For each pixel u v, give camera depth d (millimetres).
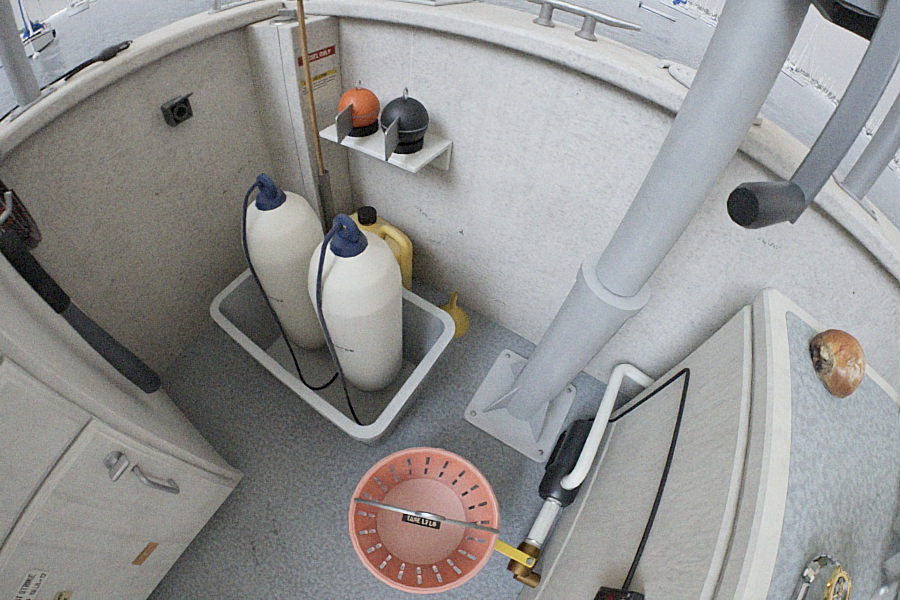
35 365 211
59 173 398
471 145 696
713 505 298
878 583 131
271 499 713
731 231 499
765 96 219
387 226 834
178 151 628
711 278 579
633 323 772
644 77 408
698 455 388
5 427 169
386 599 613
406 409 844
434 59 594
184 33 463
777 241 450
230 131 725
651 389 679
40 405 211
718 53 219
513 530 728
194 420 791
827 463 241
